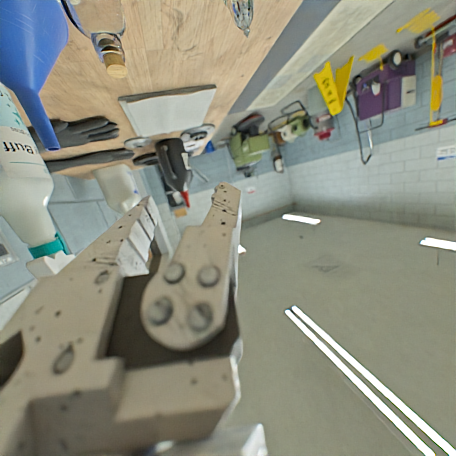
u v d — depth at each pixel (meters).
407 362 1.361
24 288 0.406
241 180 5.537
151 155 0.733
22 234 0.229
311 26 1.484
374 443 1.040
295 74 2.233
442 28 1.961
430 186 2.853
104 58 0.123
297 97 3.068
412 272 2.200
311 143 4.743
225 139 4.223
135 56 0.243
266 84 2.274
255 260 3.605
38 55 0.154
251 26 0.247
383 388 1.022
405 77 2.523
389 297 1.949
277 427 1.212
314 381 1.403
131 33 0.210
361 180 3.833
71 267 0.064
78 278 0.052
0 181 0.199
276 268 3.112
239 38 0.263
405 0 1.497
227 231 0.056
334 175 4.404
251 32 0.258
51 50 0.164
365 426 1.111
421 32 2.078
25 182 0.214
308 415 1.227
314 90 2.798
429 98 2.570
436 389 1.182
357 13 1.488
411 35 2.083
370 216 3.898
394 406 0.965
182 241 0.055
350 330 1.715
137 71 0.272
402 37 2.071
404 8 1.591
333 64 2.255
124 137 0.507
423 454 0.800
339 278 2.446
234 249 0.063
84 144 0.441
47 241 0.244
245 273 3.229
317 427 1.162
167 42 0.235
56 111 0.312
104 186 0.771
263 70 1.937
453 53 2.117
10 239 0.409
